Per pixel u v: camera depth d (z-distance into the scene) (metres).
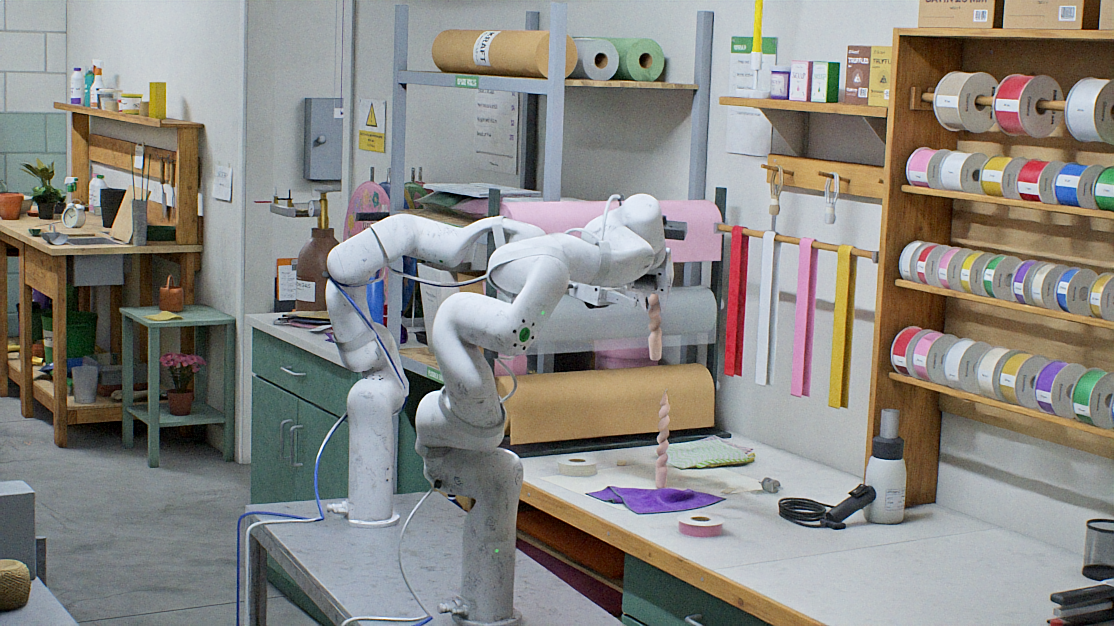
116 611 5.386
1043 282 3.114
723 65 4.207
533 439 3.887
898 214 3.443
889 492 3.411
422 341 5.187
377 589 3.234
